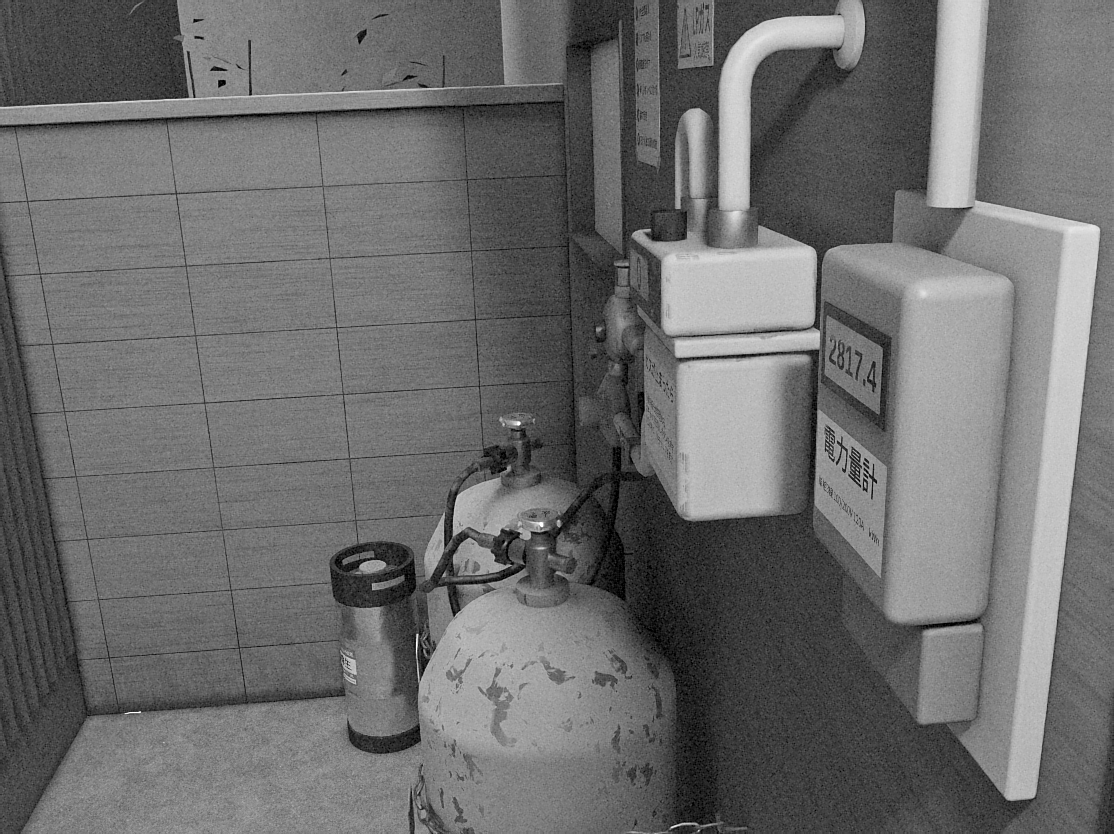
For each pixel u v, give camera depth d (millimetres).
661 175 1663
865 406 642
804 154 985
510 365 3182
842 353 674
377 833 2794
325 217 3005
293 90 6389
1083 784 585
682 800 1829
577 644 1400
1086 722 579
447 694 1418
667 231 921
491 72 6470
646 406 1050
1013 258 587
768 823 1266
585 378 2889
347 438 3198
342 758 3119
